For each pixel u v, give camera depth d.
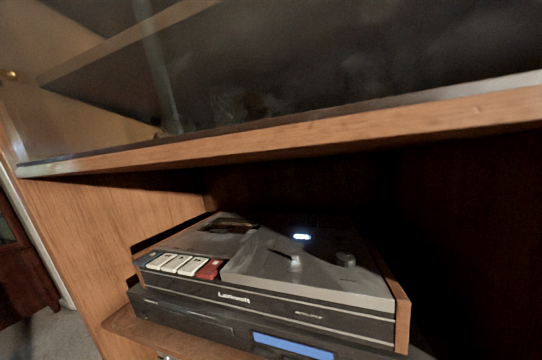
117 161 0.154
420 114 0.079
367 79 0.313
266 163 0.472
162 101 0.335
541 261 0.128
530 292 0.136
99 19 0.301
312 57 0.233
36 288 1.186
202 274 0.208
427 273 0.275
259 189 0.501
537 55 0.122
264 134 0.104
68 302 1.274
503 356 0.162
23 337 1.095
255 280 0.191
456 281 0.214
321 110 0.096
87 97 0.293
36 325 1.180
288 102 0.398
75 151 0.284
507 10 0.138
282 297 0.185
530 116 0.068
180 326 0.258
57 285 1.290
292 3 0.151
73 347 1.002
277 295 0.186
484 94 0.071
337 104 0.381
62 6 0.273
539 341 0.133
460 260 0.206
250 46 0.201
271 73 0.265
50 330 1.131
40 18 0.257
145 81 0.258
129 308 0.326
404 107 0.080
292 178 0.460
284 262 0.214
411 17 0.178
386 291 0.155
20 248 1.129
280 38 0.192
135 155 0.144
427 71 0.240
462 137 0.135
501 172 0.152
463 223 0.197
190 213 0.520
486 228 0.170
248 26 0.172
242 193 0.523
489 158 0.162
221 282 0.210
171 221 0.453
